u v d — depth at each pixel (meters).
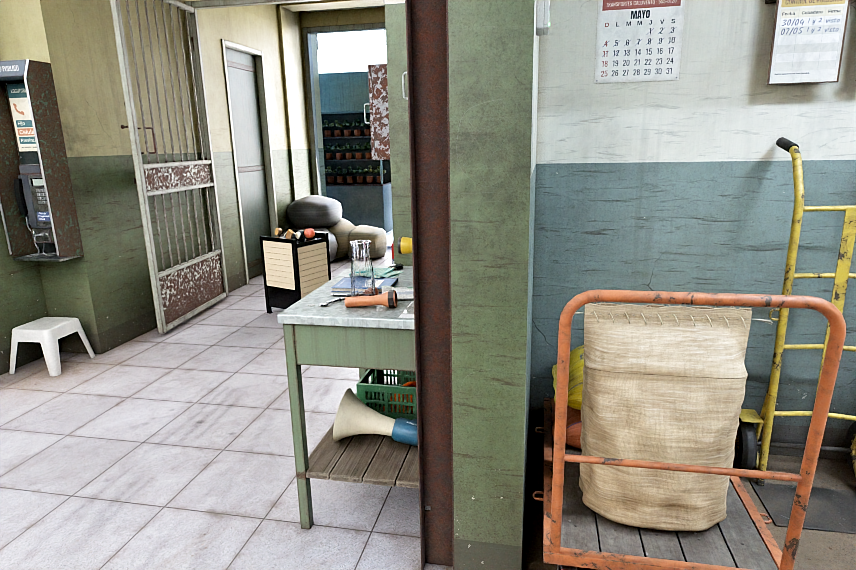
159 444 2.506
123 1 3.724
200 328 4.101
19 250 3.389
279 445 2.477
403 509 2.027
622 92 2.104
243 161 5.383
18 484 2.227
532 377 2.450
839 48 1.896
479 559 1.670
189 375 3.259
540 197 2.256
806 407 2.253
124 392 3.049
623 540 1.540
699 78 2.043
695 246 2.187
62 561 1.805
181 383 3.150
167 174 3.972
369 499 2.088
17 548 1.869
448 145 1.392
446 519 1.711
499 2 1.290
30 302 3.499
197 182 4.376
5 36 3.205
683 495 1.505
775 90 2.005
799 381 2.234
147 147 3.734
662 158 2.133
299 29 6.377
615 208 2.210
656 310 1.529
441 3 1.357
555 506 1.442
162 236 4.174
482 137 1.371
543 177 2.235
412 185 1.442
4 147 3.276
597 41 2.076
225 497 2.118
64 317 3.510
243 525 1.959
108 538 1.908
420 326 1.573
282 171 6.062
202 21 4.582
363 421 2.005
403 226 2.397
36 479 2.259
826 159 2.027
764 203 2.102
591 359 1.551
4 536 1.928
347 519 1.979
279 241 4.191
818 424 1.238
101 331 3.619
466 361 1.523
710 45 2.011
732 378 1.461
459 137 1.382
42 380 3.231
